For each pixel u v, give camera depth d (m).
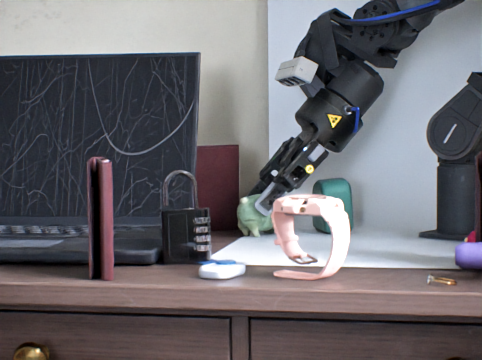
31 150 1.323
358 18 1.283
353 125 1.293
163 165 1.296
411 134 1.427
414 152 1.427
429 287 0.919
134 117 1.316
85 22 1.526
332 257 0.945
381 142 1.435
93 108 1.326
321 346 0.958
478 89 1.196
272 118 1.462
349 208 1.299
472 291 0.896
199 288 0.938
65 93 1.336
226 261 0.994
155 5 1.504
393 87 1.427
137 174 1.297
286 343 0.964
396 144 1.431
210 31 1.490
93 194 0.989
